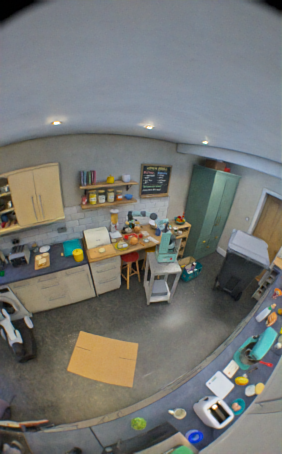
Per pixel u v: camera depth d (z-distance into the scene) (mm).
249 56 78
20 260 1466
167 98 415
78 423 523
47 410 616
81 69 183
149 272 3012
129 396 1084
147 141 1952
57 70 155
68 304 2099
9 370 828
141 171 2169
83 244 2276
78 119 738
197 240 3043
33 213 1356
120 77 258
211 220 2937
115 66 195
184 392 679
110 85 308
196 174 2643
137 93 385
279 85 113
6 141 792
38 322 1671
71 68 166
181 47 113
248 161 1323
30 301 1578
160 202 2716
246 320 1610
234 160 1476
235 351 947
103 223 2321
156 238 2447
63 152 1454
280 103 177
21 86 154
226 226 3472
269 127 377
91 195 1855
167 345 1757
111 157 1833
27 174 1112
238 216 3106
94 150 1657
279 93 140
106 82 283
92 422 519
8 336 1058
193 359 1565
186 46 107
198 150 1899
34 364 1101
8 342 1085
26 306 1569
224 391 631
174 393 676
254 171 2453
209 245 3464
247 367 764
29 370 992
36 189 1253
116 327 1930
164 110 580
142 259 2987
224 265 2389
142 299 2433
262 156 1112
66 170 1602
